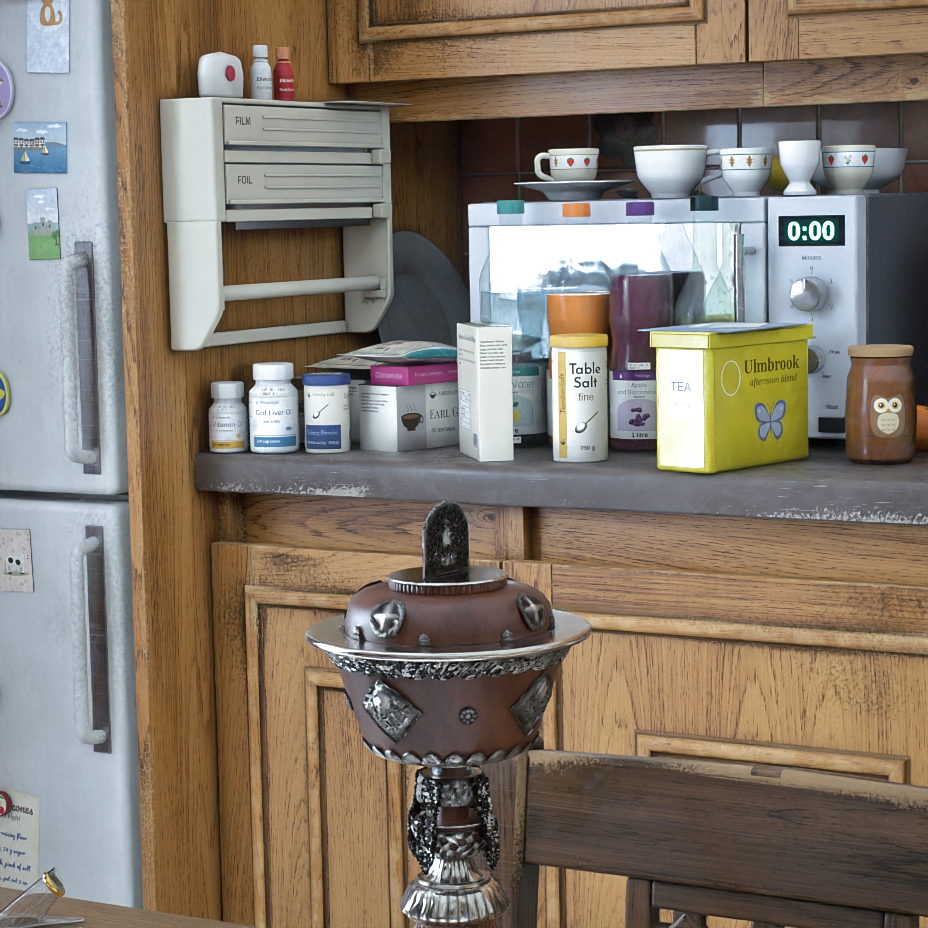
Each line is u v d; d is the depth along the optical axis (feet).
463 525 4.126
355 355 9.201
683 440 8.257
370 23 9.881
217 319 9.009
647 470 8.364
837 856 4.490
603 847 4.731
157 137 9.024
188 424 9.256
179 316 9.076
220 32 9.354
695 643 8.401
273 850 9.402
